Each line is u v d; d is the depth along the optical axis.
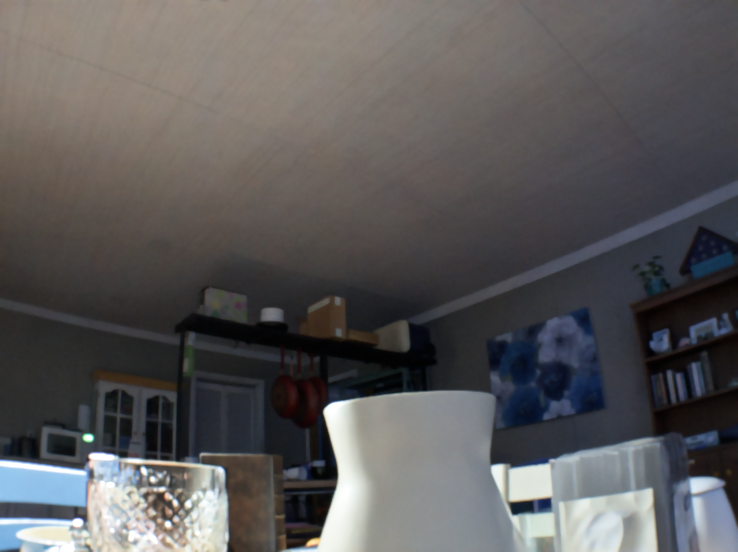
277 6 1.485
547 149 2.320
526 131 2.189
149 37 1.525
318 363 5.854
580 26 1.569
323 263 3.466
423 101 1.993
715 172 2.459
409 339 3.652
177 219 2.769
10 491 0.686
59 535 0.497
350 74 1.828
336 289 3.932
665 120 2.054
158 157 2.207
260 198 2.634
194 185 2.462
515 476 0.958
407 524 0.193
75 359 4.168
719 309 2.527
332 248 3.255
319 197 2.665
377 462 0.215
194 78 1.761
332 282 3.798
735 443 2.040
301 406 2.898
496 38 1.658
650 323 2.908
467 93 1.950
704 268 2.472
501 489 0.950
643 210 2.912
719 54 1.612
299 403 2.917
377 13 1.547
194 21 1.495
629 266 3.159
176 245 3.072
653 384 2.590
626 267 3.177
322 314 3.217
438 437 0.213
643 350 2.667
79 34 1.437
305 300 4.134
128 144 2.083
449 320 4.406
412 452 0.212
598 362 3.176
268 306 4.227
